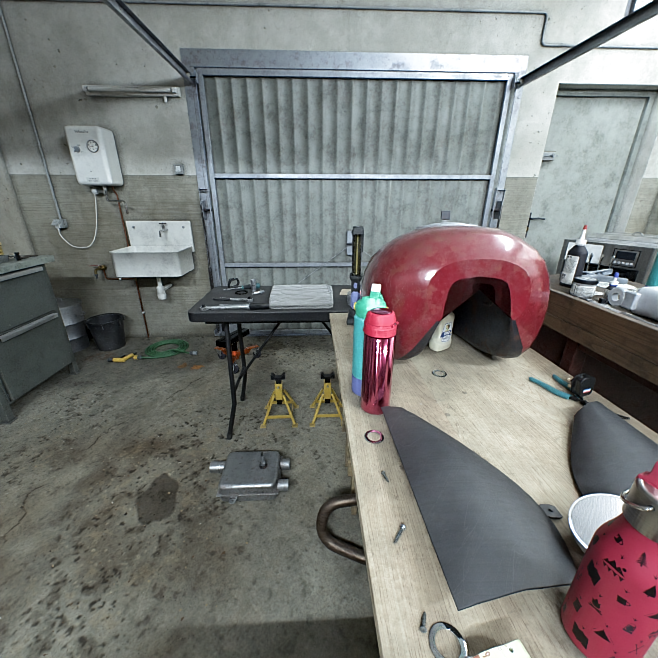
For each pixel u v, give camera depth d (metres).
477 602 0.344
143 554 1.176
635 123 2.677
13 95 2.301
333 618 0.998
